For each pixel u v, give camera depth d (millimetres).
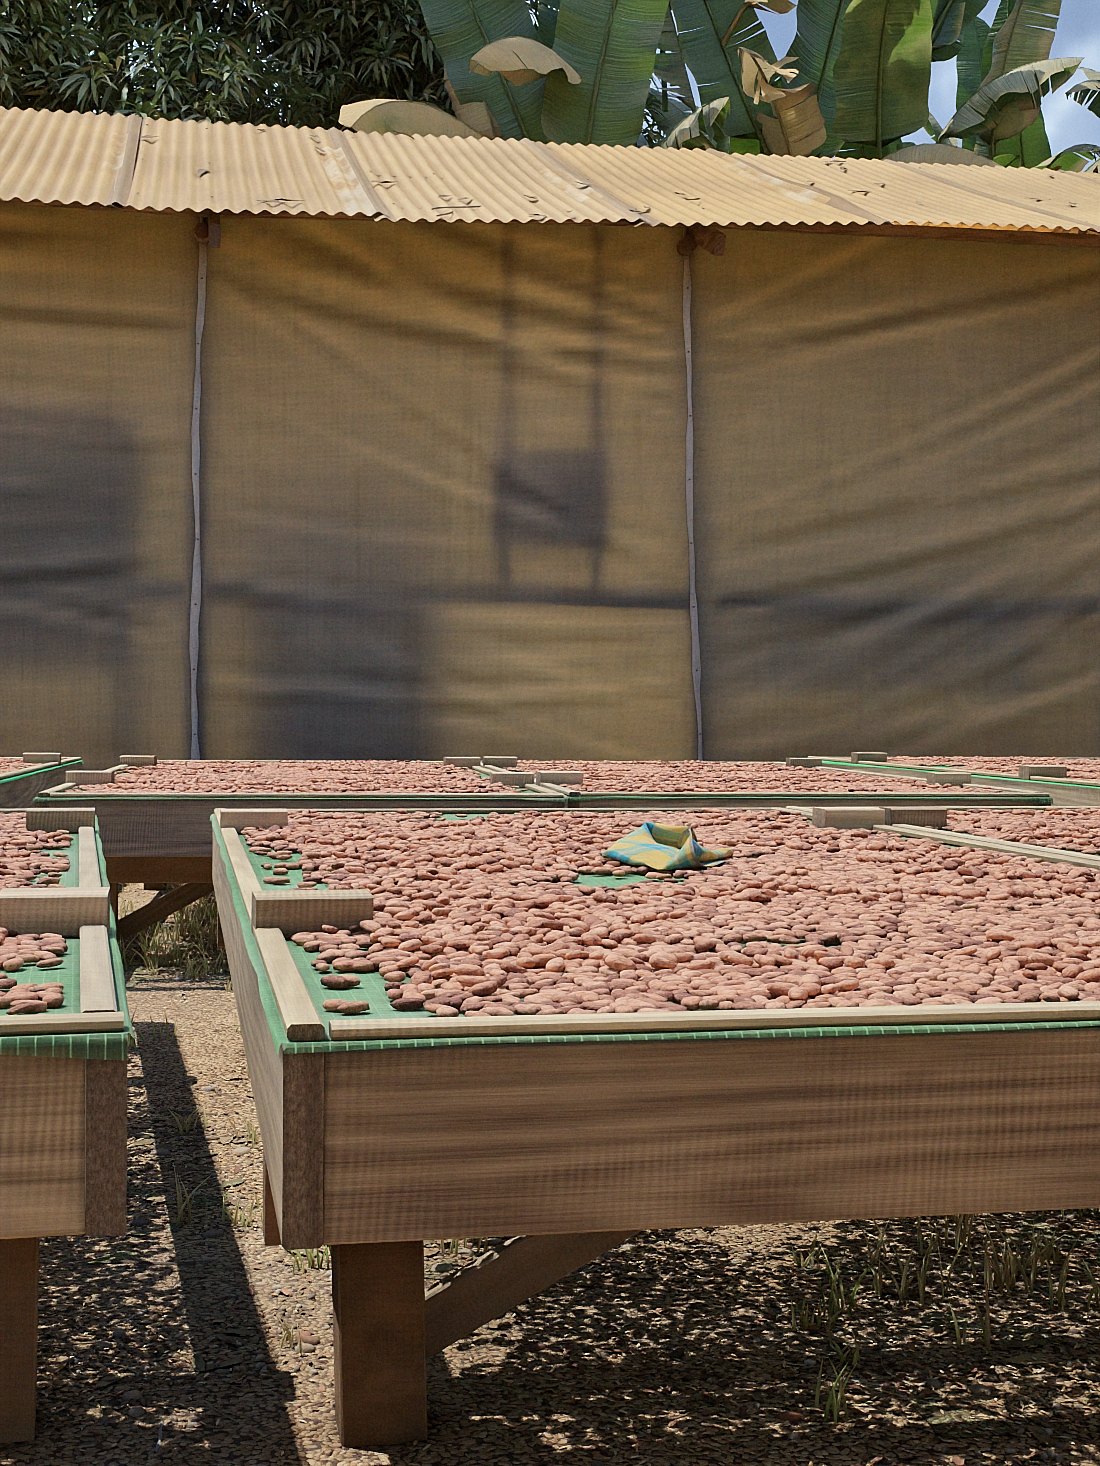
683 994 1361
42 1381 1713
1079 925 1853
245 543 7949
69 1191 1216
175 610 7898
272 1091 1320
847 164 10307
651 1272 2058
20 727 7774
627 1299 1964
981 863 2523
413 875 2244
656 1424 1617
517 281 8164
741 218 7875
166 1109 2861
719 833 3131
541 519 8189
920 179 9872
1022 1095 1291
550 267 8181
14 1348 1570
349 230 8025
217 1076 3128
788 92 15933
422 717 8099
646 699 8308
